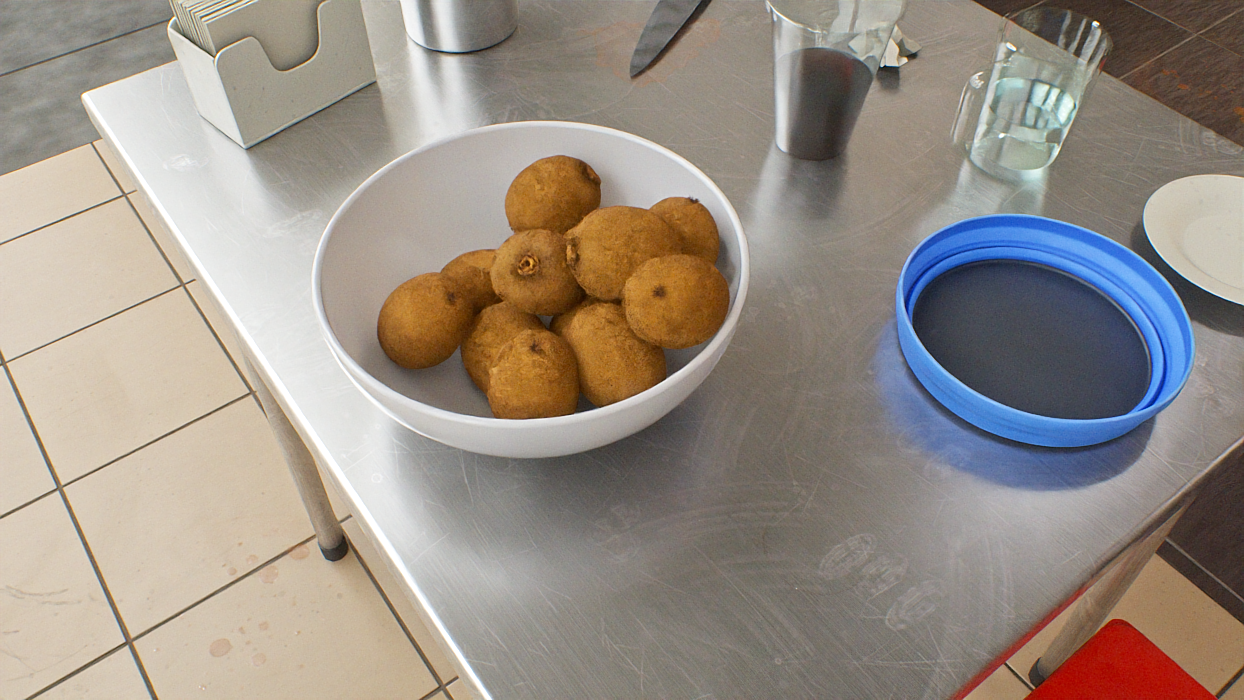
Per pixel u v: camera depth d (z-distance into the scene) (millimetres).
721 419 616
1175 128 806
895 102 829
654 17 902
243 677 1285
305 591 1363
